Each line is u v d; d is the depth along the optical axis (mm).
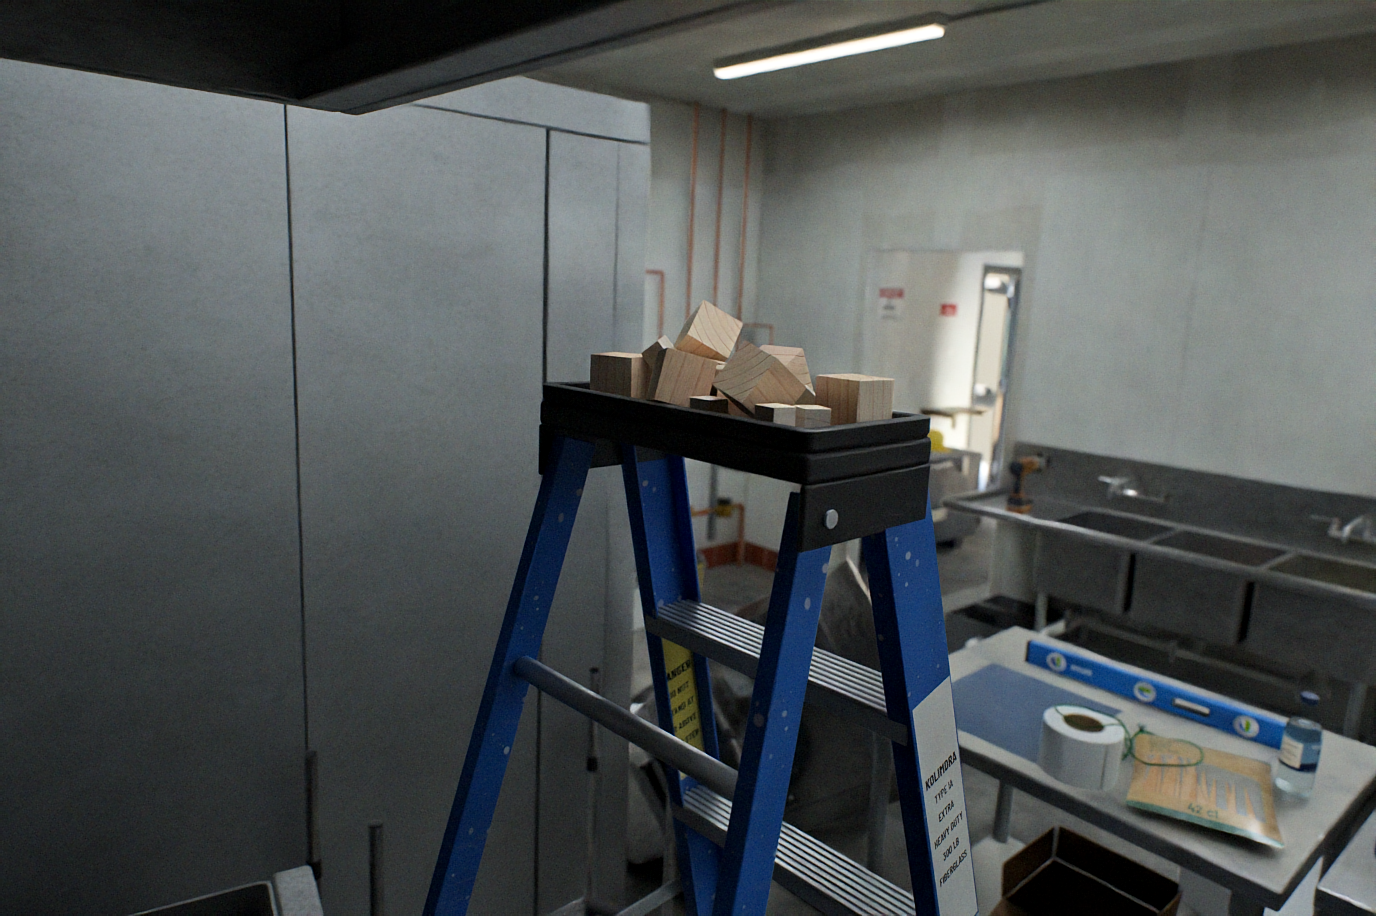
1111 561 3849
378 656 2070
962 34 3786
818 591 775
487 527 2204
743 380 810
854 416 812
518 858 2431
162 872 1839
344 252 1876
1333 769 1991
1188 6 3328
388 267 1941
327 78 719
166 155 1643
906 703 884
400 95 720
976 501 4520
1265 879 1610
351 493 1967
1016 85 4629
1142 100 4196
